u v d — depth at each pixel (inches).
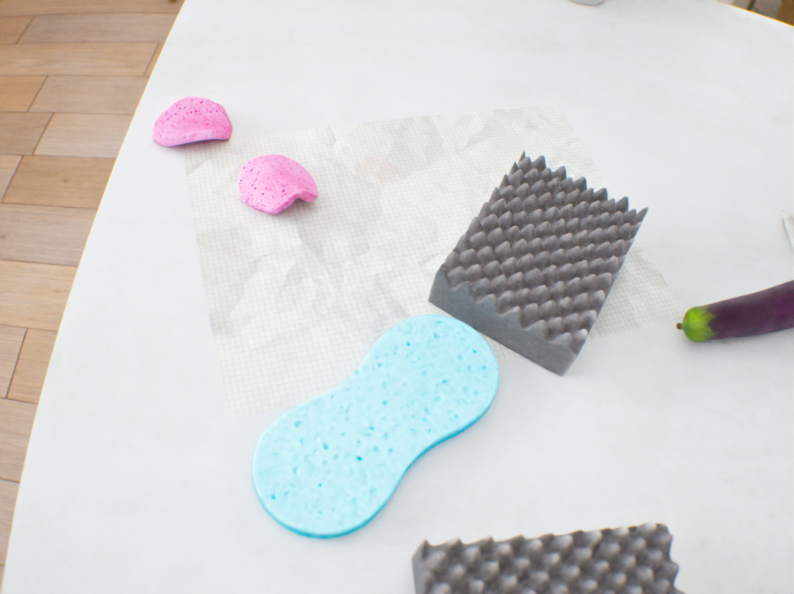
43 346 54.45
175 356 20.99
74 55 77.09
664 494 20.25
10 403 50.99
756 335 24.39
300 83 29.18
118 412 19.64
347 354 21.82
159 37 80.41
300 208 25.04
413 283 23.73
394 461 19.34
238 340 21.61
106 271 22.44
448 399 20.67
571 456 20.70
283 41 30.88
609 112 30.88
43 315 56.15
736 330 22.85
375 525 18.78
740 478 20.81
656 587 16.93
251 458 19.45
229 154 26.20
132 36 80.15
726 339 24.08
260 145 26.67
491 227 23.52
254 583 17.37
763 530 19.75
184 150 26.07
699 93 33.26
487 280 21.73
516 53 32.60
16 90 72.54
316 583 17.61
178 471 18.89
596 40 34.55
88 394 19.81
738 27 39.05
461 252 23.02
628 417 21.72
